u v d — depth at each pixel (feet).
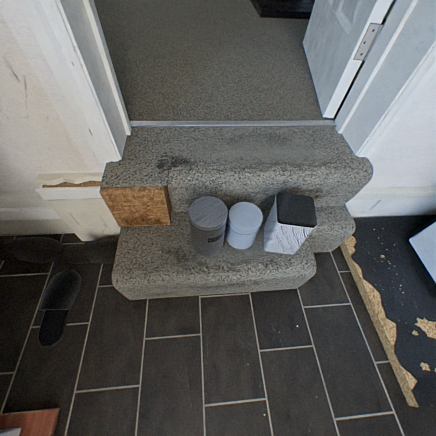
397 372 2.505
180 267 2.428
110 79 2.092
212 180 2.359
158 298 2.885
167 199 2.503
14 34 1.461
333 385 2.458
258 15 5.308
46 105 1.845
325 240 3.019
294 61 3.941
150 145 2.499
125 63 3.589
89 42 1.722
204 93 3.184
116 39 4.111
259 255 2.550
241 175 2.369
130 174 2.243
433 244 2.941
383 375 2.532
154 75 3.412
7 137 2.050
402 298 2.886
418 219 3.623
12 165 2.309
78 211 2.711
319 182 2.493
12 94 1.756
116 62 3.594
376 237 3.391
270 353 2.600
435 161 2.765
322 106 2.987
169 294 2.767
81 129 2.044
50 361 2.458
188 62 3.718
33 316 2.699
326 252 3.374
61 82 1.666
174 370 2.465
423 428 2.291
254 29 4.757
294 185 2.497
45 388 2.327
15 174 2.408
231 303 2.893
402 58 1.949
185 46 4.082
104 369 2.440
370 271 3.075
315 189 2.598
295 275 2.552
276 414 2.298
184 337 2.650
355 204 3.227
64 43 1.492
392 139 2.428
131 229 2.661
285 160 2.466
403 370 2.443
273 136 2.699
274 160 2.457
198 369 2.481
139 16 4.872
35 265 3.050
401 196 3.132
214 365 2.509
